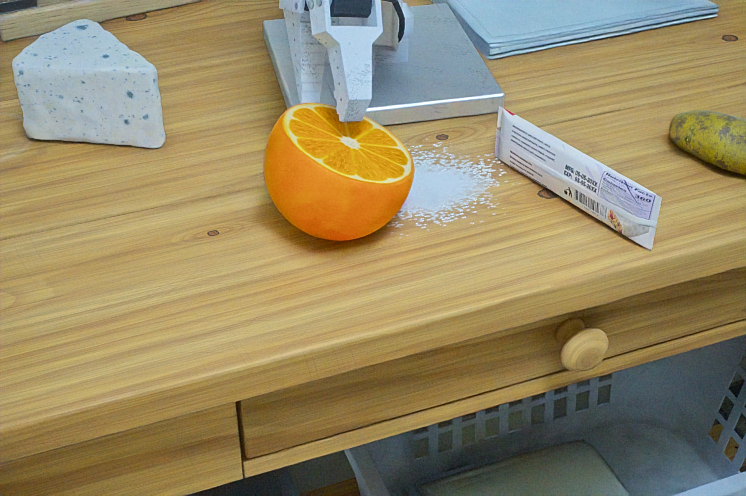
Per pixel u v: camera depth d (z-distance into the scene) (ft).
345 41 2.308
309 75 2.475
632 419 5.130
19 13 3.193
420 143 2.810
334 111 2.487
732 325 2.935
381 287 2.366
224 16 3.359
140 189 2.643
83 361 2.183
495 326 2.378
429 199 2.615
